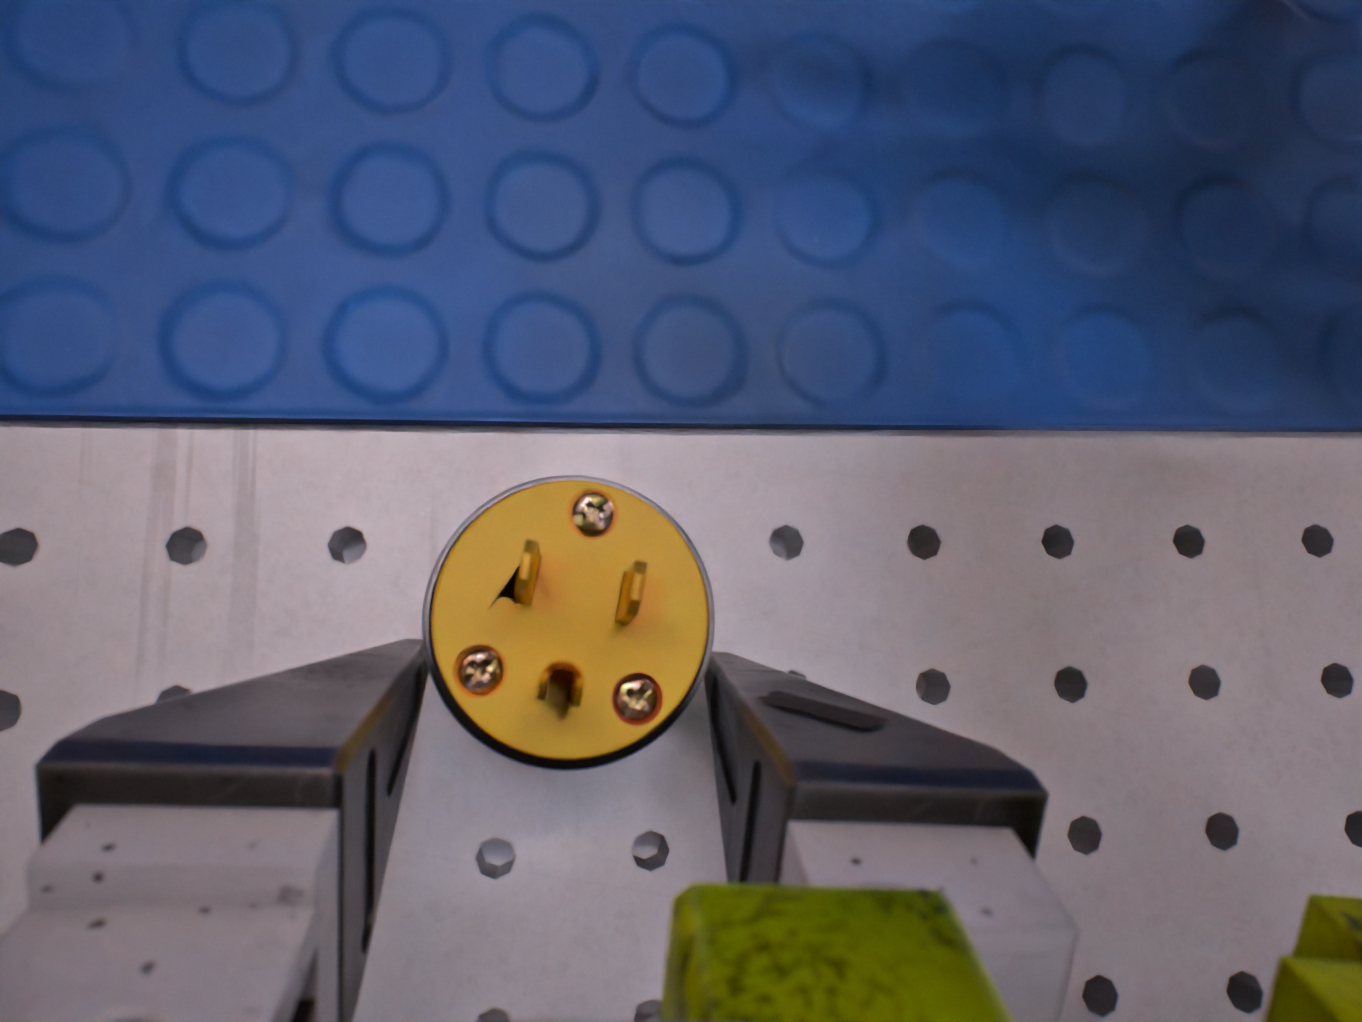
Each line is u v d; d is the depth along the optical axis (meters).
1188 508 0.189
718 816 0.169
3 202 0.169
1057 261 0.190
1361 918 0.092
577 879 0.165
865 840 0.096
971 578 0.182
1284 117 0.201
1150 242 0.193
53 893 0.084
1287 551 0.190
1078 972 0.172
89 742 0.093
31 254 0.168
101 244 0.170
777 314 0.182
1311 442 0.194
